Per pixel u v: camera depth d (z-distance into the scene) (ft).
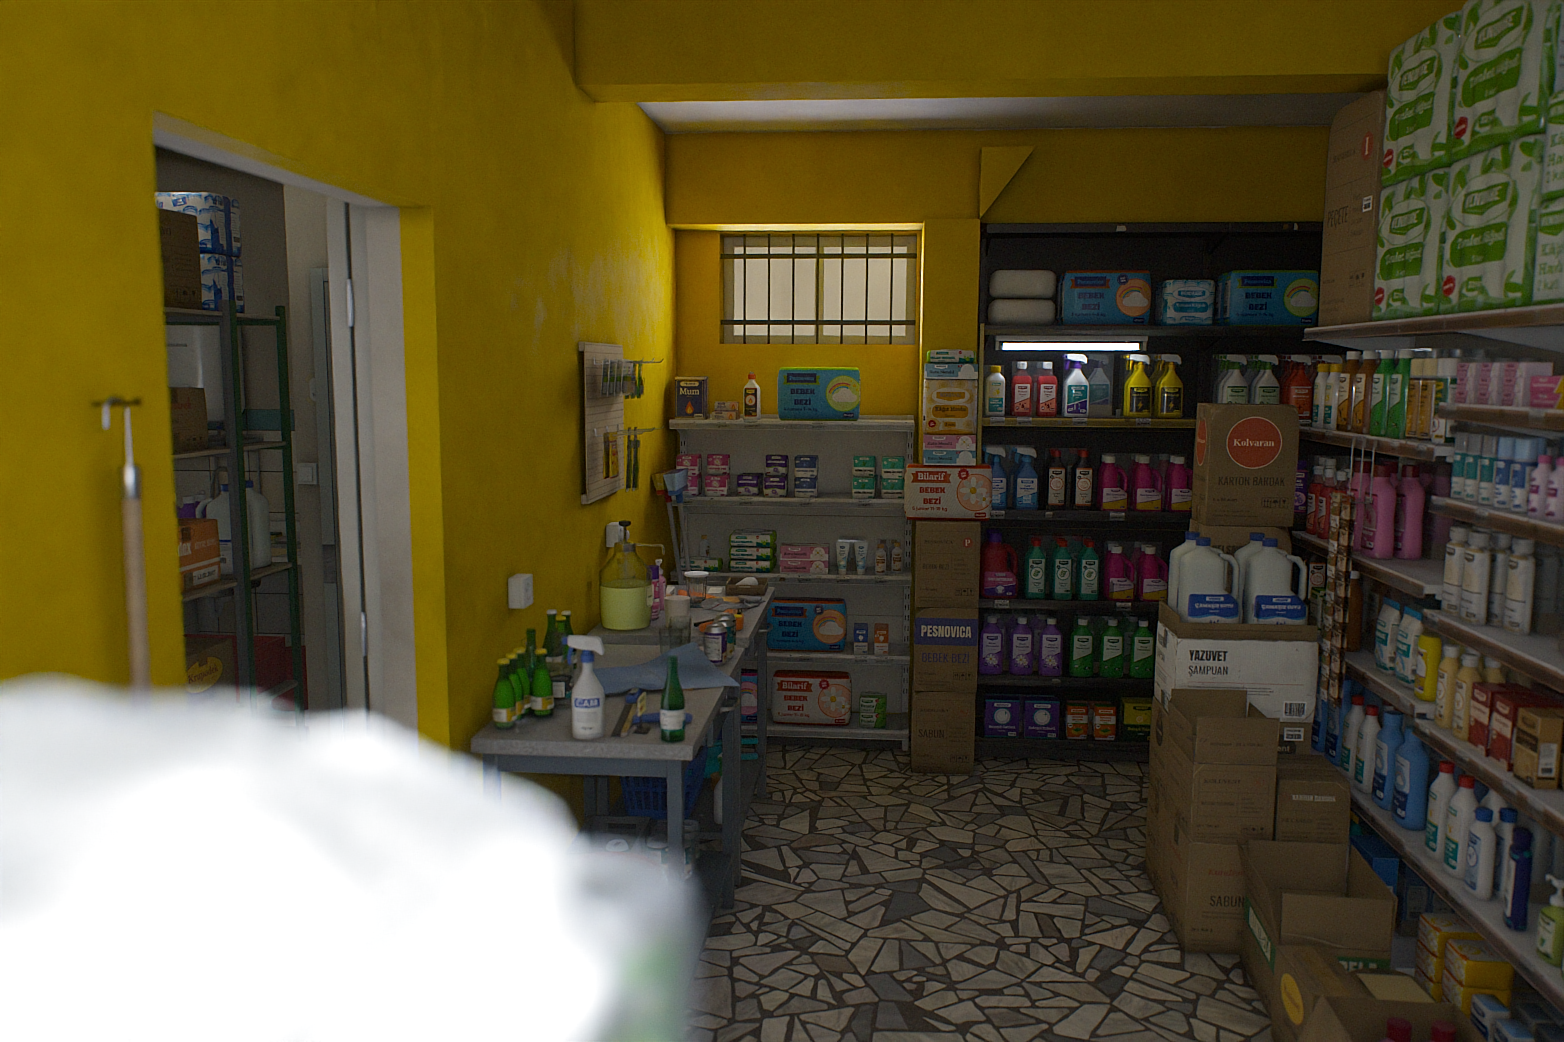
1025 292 16.677
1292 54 11.654
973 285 16.510
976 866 13.687
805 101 15.059
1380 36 11.565
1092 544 17.037
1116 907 12.662
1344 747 12.252
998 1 11.826
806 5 11.989
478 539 9.599
